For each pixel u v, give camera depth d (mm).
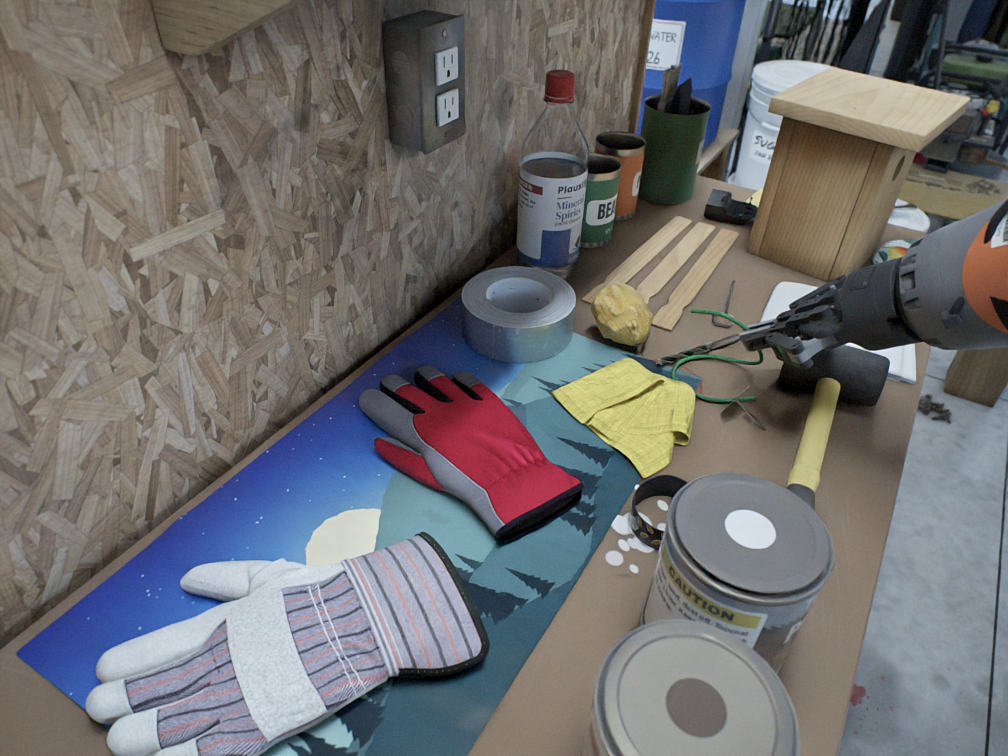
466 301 807
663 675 389
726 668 394
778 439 723
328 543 602
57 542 556
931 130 804
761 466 693
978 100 2591
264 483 653
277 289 668
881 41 5612
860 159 867
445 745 478
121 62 469
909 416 758
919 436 2053
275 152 608
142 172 509
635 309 795
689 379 790
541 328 776
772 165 942
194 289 585
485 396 722
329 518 623
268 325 674
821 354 749
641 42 1215
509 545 606
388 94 700
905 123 818
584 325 869
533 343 785
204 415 644
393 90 694
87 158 472
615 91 1193
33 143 440
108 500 585
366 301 796
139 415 582
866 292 605
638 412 735
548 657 531
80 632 533
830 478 683
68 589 581
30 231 457
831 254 945
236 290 625
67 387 517
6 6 403
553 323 780
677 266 981
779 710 374
